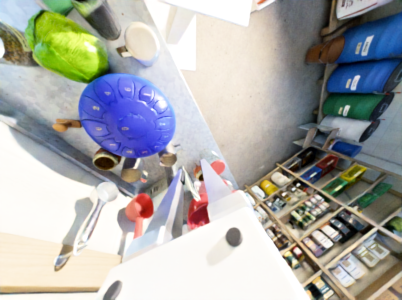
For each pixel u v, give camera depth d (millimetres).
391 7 1352
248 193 2582
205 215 927
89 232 287
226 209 59
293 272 1715
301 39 1501
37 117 398
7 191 273
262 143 2167
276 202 2313
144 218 466
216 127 1653
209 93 1399
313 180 2430
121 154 432
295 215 1877
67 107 413
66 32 273
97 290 299
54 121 418
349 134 2017
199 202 759
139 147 420
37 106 387
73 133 452
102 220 419
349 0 1249
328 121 2236
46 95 382
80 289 273
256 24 1242
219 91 1431
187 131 618
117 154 436
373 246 1499
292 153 2710
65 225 326
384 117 1874
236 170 2260
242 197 61
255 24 1239
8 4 291
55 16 269
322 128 2109
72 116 429
